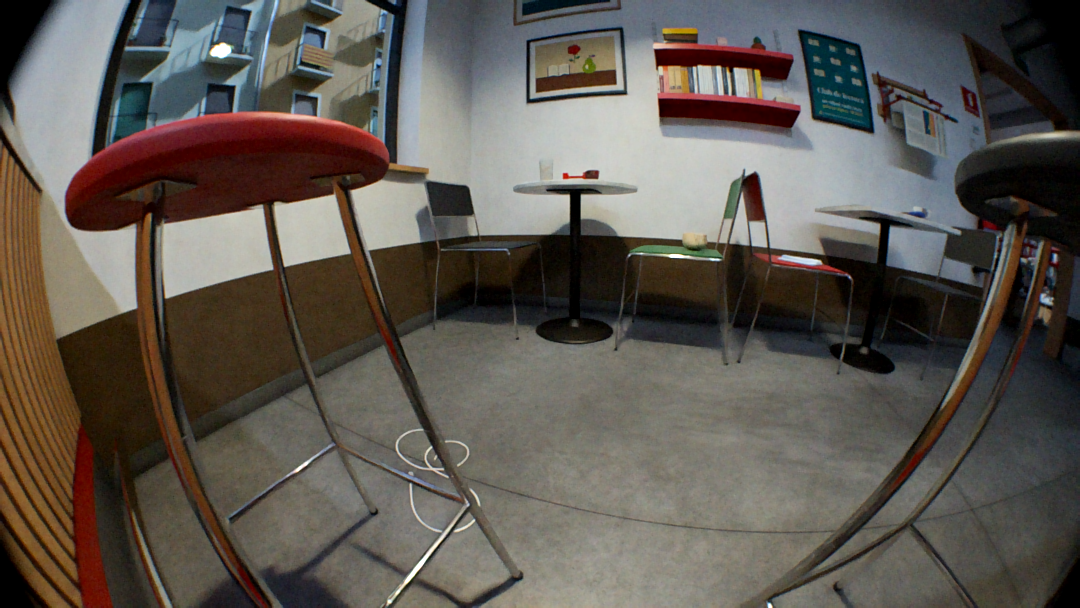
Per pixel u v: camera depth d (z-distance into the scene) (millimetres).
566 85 1736
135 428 438
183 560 283
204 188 138
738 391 1060
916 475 463
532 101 1832
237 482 559
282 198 276
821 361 1231
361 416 942
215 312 747
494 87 1895
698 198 1703
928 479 428
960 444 465
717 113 1495
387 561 469
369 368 1287
